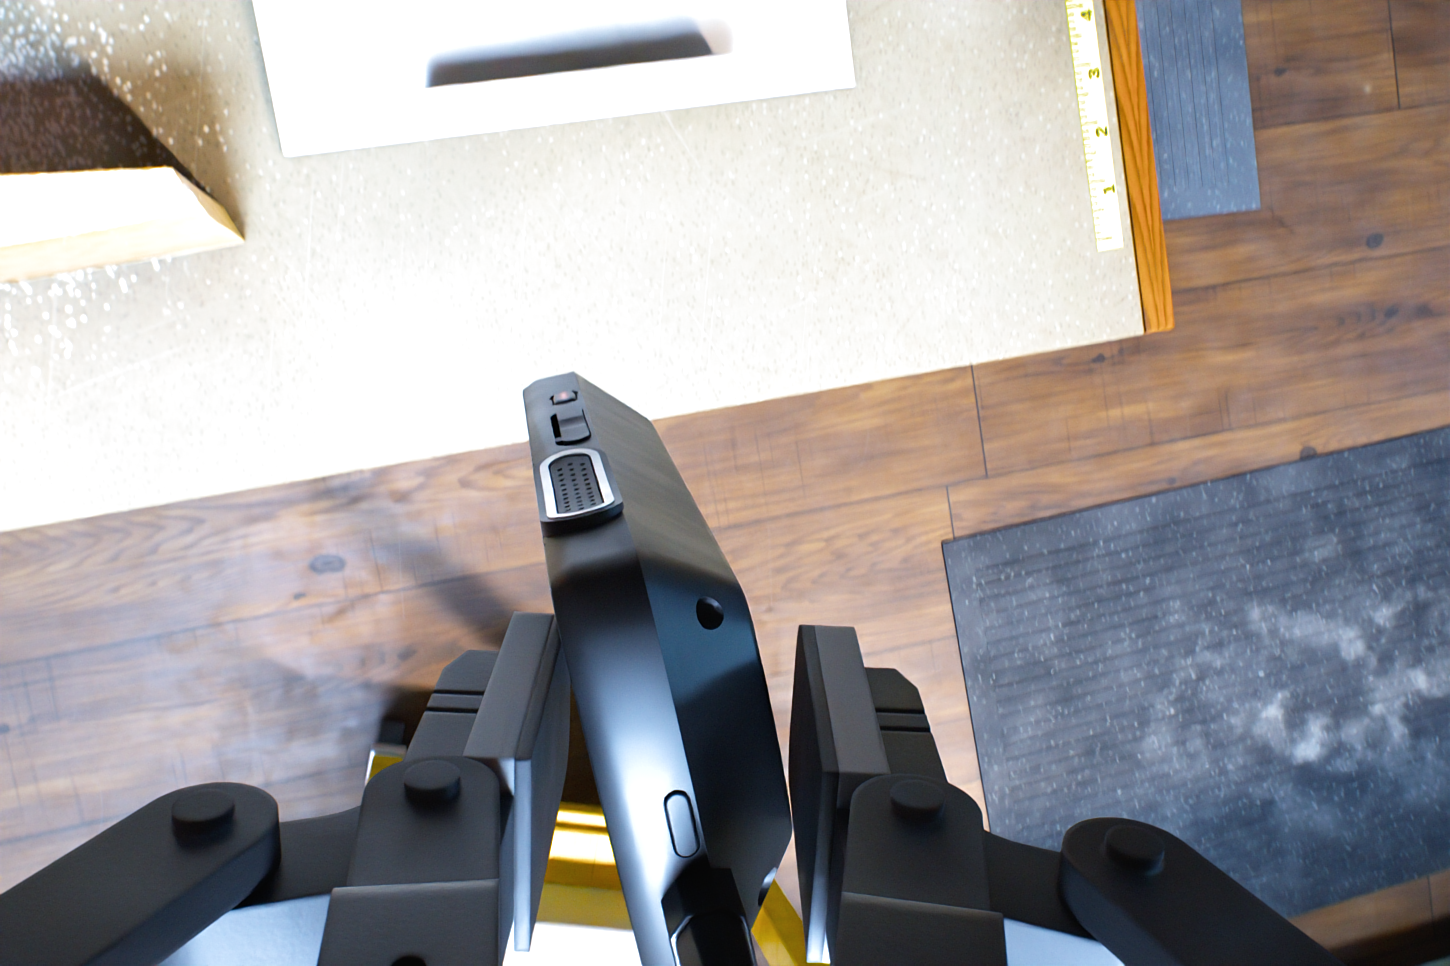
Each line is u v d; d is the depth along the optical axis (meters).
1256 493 1.612
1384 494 1.651
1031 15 0.562
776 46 0.535
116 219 0.397
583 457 0.175
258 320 0.503
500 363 0.523
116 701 1.345
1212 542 1.603
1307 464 1.624
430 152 0.512
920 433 1.515
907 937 0.092
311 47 0.494
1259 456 1.614
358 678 1.396
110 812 1.350
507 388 0.525
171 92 0.491
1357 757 1.668
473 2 0.505
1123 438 1.572
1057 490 1.558
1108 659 1.581
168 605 1.349
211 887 0.103
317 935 0.110
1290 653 1.637
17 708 1.325
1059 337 0.575
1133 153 0.577
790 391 0.550
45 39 0.480
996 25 0.559
